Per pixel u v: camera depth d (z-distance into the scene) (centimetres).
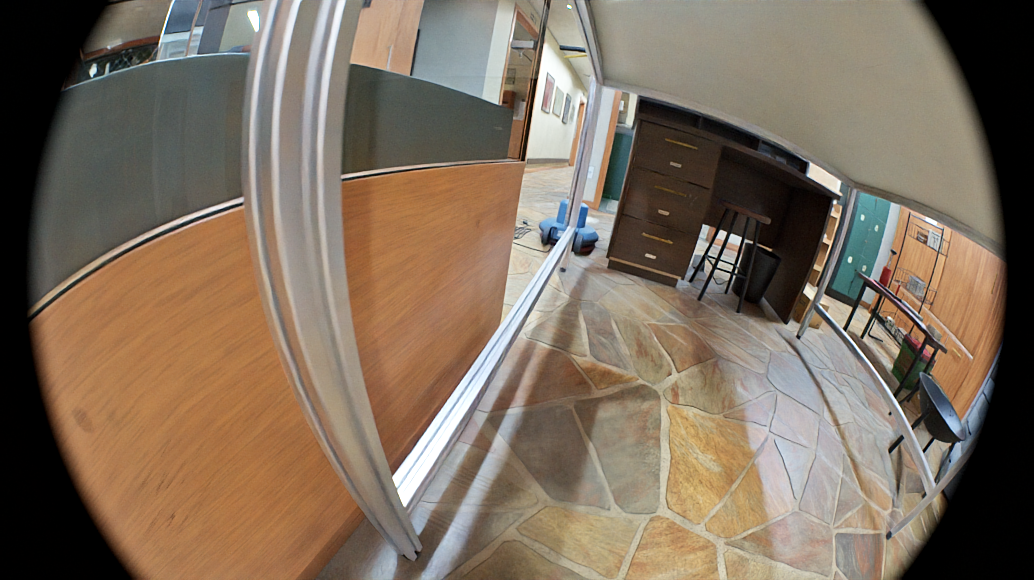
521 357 80.7
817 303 99.5
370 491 16.5
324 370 11.4
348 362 13.0
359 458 14.9
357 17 7.2
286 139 7.1
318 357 10.9
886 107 16.2
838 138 47.3
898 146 21.4
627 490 46.5
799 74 32.7
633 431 60.8
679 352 91.6
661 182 123.4
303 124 8.0
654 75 78.9
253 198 8.0
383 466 18.0
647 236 131.1
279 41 5.3
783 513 33.2
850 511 22.0
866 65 13.0
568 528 39.1
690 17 35.1
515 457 52.5
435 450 30.4
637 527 38.8
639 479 48.9
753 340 103.9
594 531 38.5
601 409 66.6
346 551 27.5
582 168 118.0
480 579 29.0
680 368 83.7
